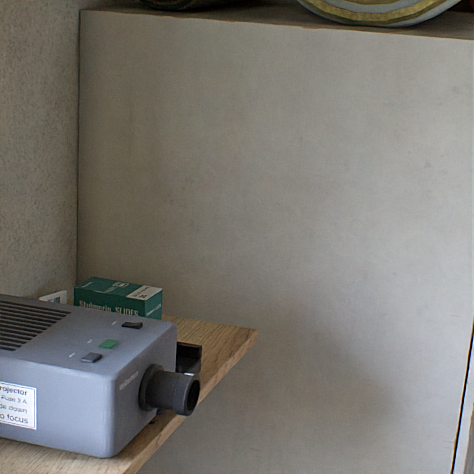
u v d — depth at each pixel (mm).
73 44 1601
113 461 1189
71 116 1633
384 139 1514
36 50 1499
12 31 1429
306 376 1662
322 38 1499
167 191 1642
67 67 1595
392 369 1614
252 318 1661
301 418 1686
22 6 1443
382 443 1655
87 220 1700
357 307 1602
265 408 1701
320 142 1545
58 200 1637
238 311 1665
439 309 1563
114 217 1684
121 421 1177
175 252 1669
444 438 1621
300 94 1533
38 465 1172
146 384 1211
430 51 1459
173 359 1308
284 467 1722
